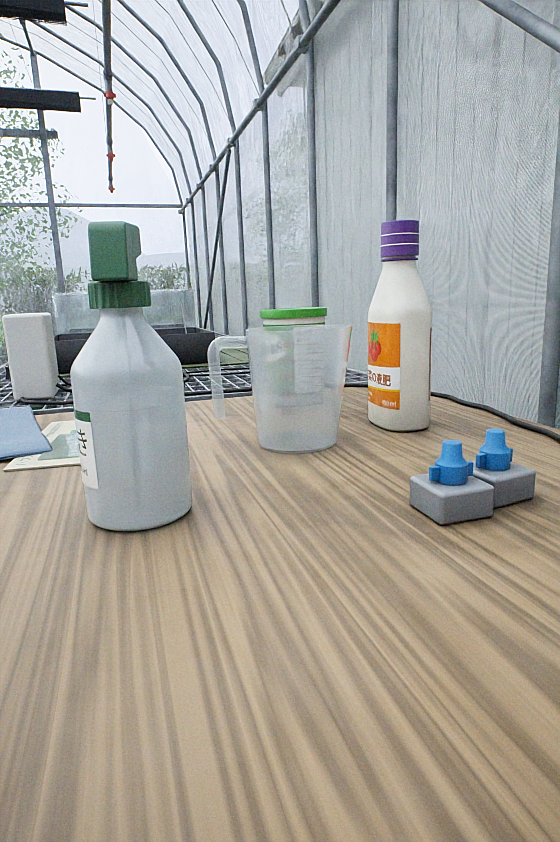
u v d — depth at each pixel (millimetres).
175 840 147
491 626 235
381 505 374
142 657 224
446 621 240
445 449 347
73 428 636
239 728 185
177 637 236
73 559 313
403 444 523
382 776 164
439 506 335
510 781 161
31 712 196
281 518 359
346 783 162
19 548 330
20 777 169
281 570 291
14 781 167
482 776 163
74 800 160
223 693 201
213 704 196
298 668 213
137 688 206
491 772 164
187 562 304
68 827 152
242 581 281
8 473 480
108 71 1337
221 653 224
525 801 154
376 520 350
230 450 526
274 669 213
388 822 150
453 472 343
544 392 723
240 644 230
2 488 441
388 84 1024
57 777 168
